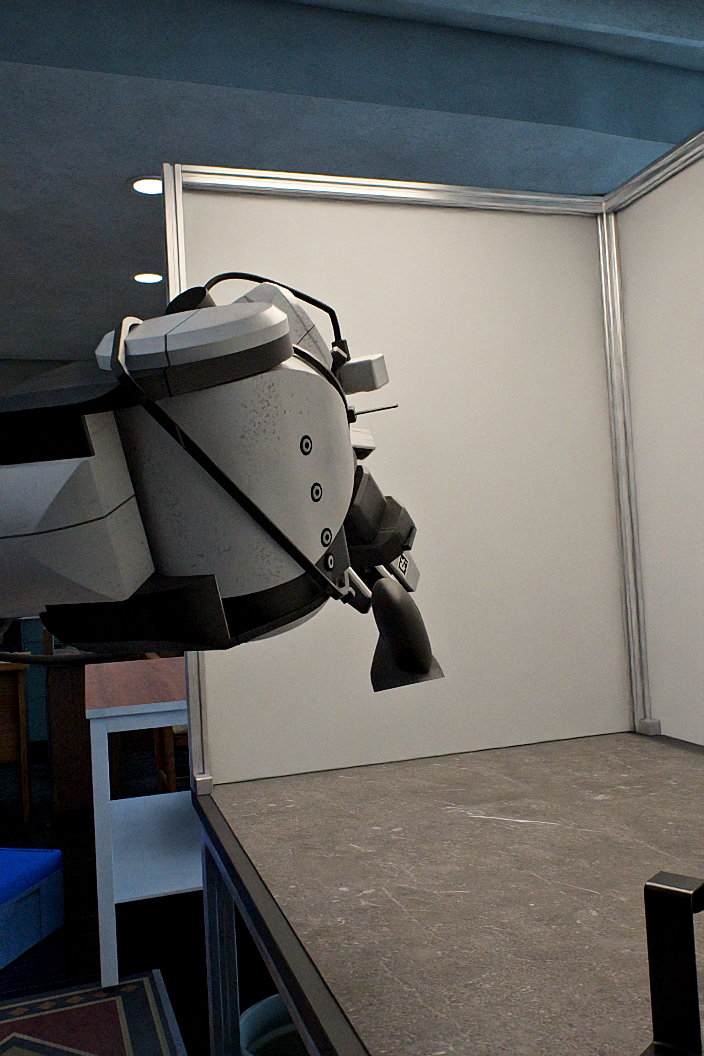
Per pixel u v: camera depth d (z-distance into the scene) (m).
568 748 1.611
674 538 1.638
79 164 3.263
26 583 0.338
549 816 1.215
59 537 0.327
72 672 4.154
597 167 3.540
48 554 0.329
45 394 0.323
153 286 4.733
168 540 0.361
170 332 0.335
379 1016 0.715
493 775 1.450
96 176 3.370
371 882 1.007
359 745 1.582
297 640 1.558
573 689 1.713
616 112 3.276
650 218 1.666
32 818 4.244
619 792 1.312
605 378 1.770
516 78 3.120
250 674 1.531
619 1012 0.701
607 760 1.507
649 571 1.713
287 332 0.359
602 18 2.726
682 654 1.630
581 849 1.077
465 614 1.655
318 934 0.876
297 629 1.560
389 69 2.965
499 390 1.700
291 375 0.357
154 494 0.355
